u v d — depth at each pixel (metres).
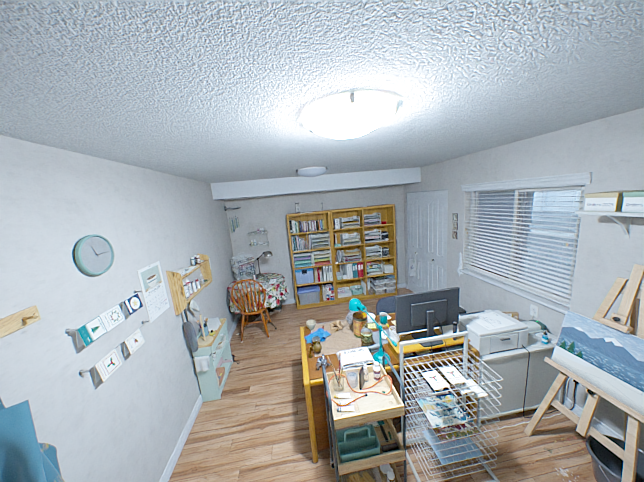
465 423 1.444
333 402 1.423
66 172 1.212
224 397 2.442
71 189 1.230
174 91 0.727
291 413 2.188
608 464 1.553
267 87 0.754
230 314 3.689
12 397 0.893
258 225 4.215
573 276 1.931
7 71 0.564
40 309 1.022
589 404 1.477
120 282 1.496
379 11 0.481
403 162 2.998
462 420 1.463
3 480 0.808
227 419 2.185
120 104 0.779
